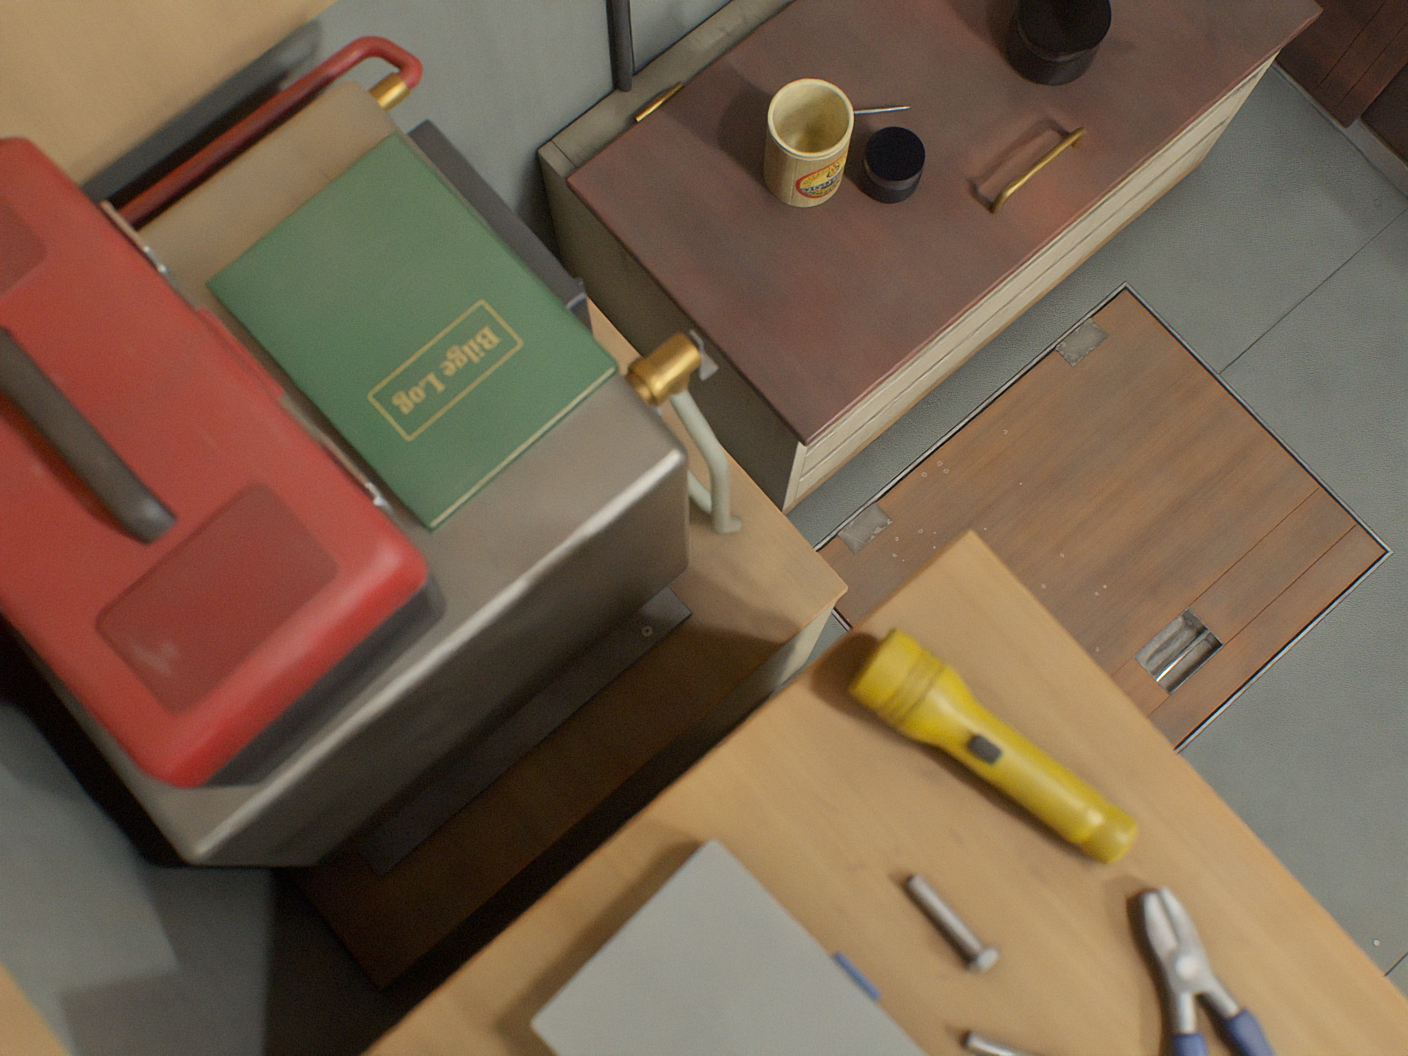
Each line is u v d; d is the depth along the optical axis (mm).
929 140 1466
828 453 1630
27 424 767
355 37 1131
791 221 1445
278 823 946
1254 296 1805
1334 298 1805
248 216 978
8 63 908
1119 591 1718
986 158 1462
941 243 1441
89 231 793
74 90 966
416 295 947
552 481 938
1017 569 1724
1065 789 767
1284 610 1715
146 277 789
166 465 763
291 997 995
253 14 1029
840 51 1488
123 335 779
